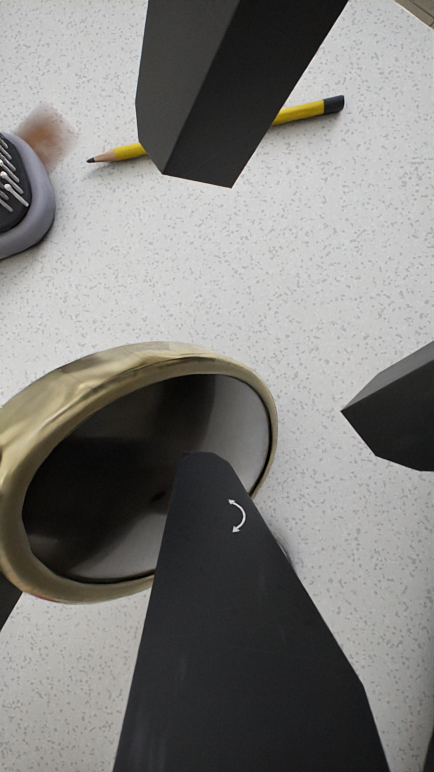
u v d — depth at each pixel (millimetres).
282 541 183
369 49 205
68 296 212
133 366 73
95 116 220
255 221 204
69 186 218
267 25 56
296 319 198
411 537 183
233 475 90
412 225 195
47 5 229
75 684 194
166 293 206
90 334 209
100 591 92
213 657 51
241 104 67
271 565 65
